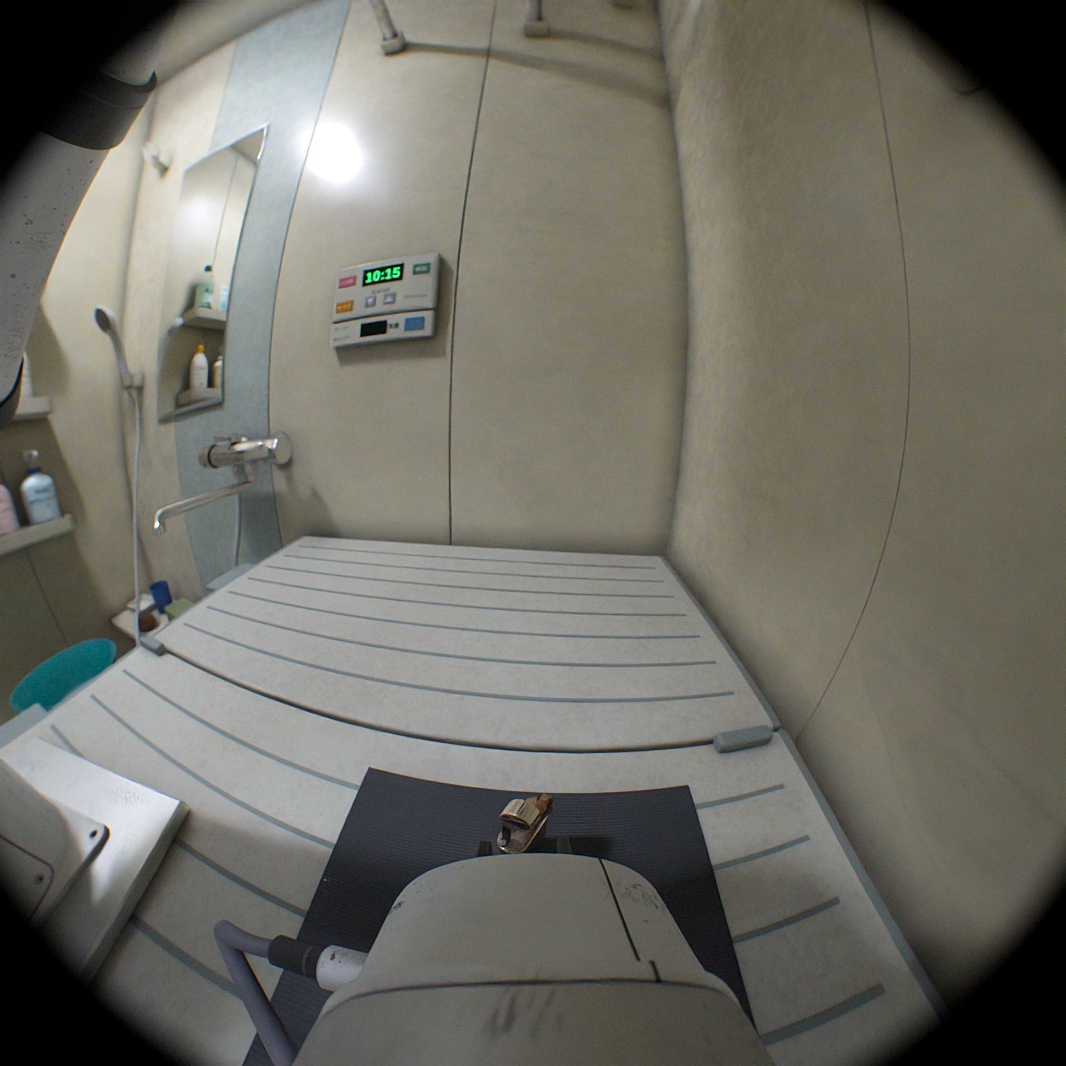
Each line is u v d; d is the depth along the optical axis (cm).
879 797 10.3
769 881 10.0
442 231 44.2
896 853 7.3
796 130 11.6
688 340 49.0
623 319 48.9
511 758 21.2
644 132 34.1
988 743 5.2
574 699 27.1
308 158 35.1
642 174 38.4
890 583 14.4
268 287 46.1
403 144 36.1
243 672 24.3
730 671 29.7
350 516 61.3
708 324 41.0
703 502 46.4
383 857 12.5
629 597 44.7
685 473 53.3
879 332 13.1
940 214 5.5
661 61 25.1
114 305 38.8
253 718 19.8
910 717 10.4
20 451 23.8
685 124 28.6
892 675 12.8
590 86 29.9
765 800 15.6
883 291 11.5
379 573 47.8
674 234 42.6
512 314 49.4
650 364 51.1
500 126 35.1
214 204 35.6
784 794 15.6
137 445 53.6
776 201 18.6
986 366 6.2
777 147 14.6
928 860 5.4
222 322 47.3
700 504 47.4
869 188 8.8
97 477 47.8
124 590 59.3
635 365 51.3
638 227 42.8
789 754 18.9
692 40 16.1
